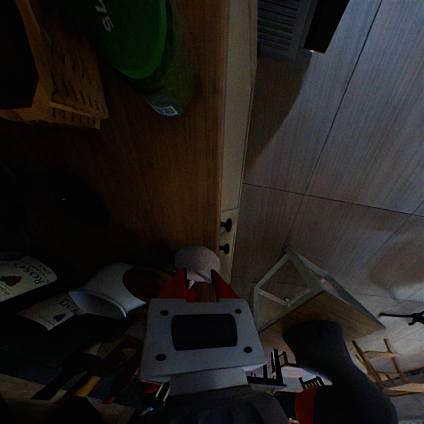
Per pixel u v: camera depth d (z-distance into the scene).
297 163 0.671
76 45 0.122
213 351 0.109
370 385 0.382
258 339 0.123
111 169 0.204
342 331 0.583
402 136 0.597
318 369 0.475
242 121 0.426
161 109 0.148
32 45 0.097
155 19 0.094
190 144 0.182
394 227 0.856
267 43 0.424
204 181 0.209
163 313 0.118
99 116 0.159
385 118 0.565
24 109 0.118
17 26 0.130
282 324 0.600
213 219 0.246
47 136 0.182
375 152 0.634
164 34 0.100
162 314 0.118
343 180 0.708
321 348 0.497
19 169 0.208
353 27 0.442
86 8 0.092
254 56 0.385
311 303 0.496
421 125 0.574
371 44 0.460
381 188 0.724
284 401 4.128
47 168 0.206
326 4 0.329
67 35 0.114
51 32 0.103
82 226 0.265
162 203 0.232
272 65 0.494
